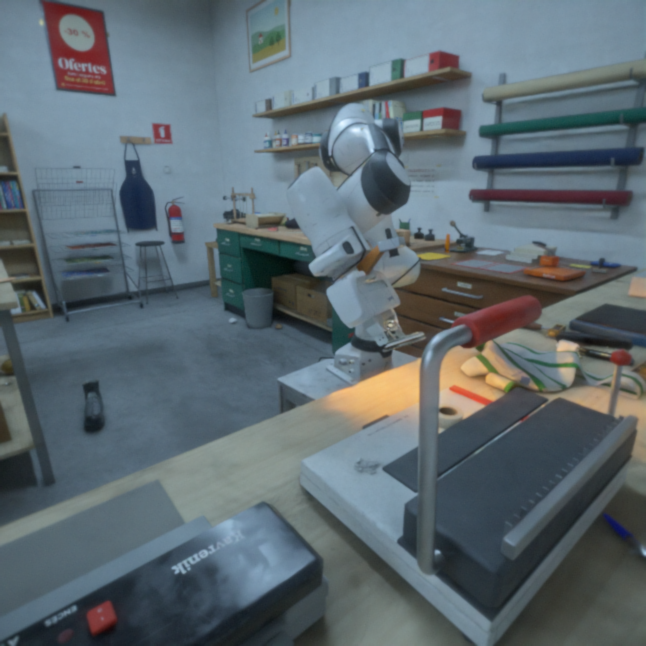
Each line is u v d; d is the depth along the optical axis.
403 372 0.938
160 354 3.279
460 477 0.459
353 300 0.617
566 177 2.228
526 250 2.172
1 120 3.785
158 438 2.207
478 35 2.430
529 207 2.410
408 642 0.390
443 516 0.406
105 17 4.088
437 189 2.860
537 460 0.486
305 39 3.562
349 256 0.648
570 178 2.214
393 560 0.455
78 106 4.131
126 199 4.577
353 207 0.730
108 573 0.421
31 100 3.896
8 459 2.047
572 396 0.830
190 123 4.832
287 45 3.741
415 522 0.413
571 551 0.485
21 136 3.916
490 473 0.465
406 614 0.416
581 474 0.436
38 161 4.043
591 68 1.947
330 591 0.439
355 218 0.741
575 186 2.204
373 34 3.005
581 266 2.062
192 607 0.343
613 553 0.482
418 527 0.364
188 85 4.716
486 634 0.372
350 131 0.863
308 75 3.628
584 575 0.455
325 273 0.676
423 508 0.353
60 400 2.597
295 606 0.375
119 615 0.337
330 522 0.528
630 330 1.091
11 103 3.814
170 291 5.157
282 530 0.418
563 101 2.165
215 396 2.634
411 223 3.096
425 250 2.590
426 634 0.397
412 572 0.433
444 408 0.673
